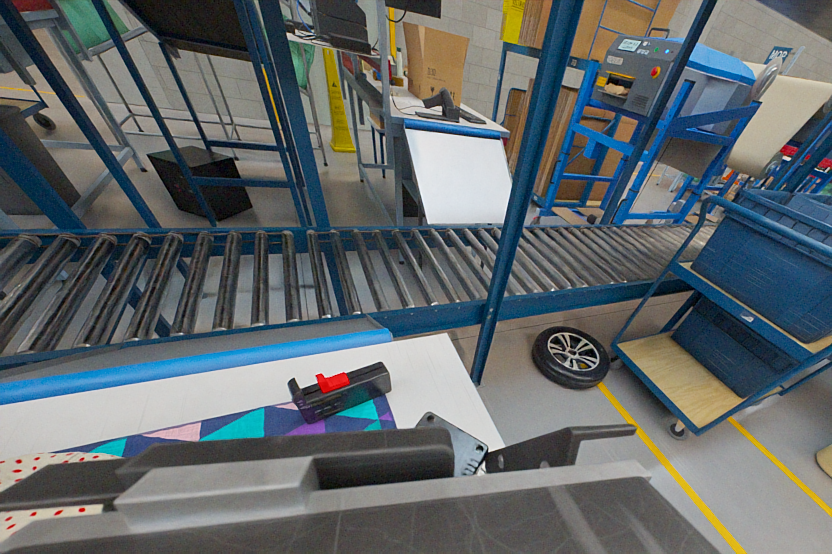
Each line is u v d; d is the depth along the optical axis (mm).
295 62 2751
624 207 2262
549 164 3282
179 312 868
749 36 5979
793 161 2385
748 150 2805
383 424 356
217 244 1191
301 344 420
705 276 1275
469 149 1702
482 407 399
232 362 385
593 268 1564
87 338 761
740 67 1874
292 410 348
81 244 1061
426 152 1596
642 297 1667
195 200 2121
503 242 956
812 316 1007
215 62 3610
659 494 51
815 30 1555
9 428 285
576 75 5265
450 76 1975
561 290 1350
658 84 1844
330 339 436
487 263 1420
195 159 2029
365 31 1485
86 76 2082
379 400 377
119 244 1088
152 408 322
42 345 736
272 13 877
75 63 2028
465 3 4077
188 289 937
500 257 994
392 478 53
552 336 1826
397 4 1433
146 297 884
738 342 1546
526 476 54
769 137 2686
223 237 1214
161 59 3443
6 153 874
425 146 1598
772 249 1058
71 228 1042
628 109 2043
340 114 3571
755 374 1520
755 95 2088
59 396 313
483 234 1605
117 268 944
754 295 1138
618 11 2461
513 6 3153
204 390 346
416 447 52
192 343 712
